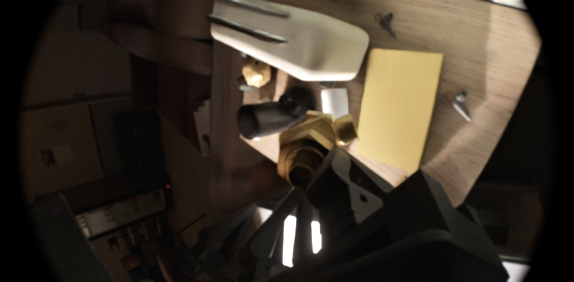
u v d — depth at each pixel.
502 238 0.496
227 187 0.822
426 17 0.282
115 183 3.003
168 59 0.604
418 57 0.287
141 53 0.567
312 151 0.154
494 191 0.572
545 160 0.547
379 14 0.328
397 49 0.323
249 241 0.136
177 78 1.283
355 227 0.069
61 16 1.892
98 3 1.760
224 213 0.887
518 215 0.528
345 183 0.084
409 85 0.305
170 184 3.462
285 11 0.270
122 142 2.769
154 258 2.186
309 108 0.454
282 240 0.237
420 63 0.287
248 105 0.387
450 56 0.274
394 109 0.329
